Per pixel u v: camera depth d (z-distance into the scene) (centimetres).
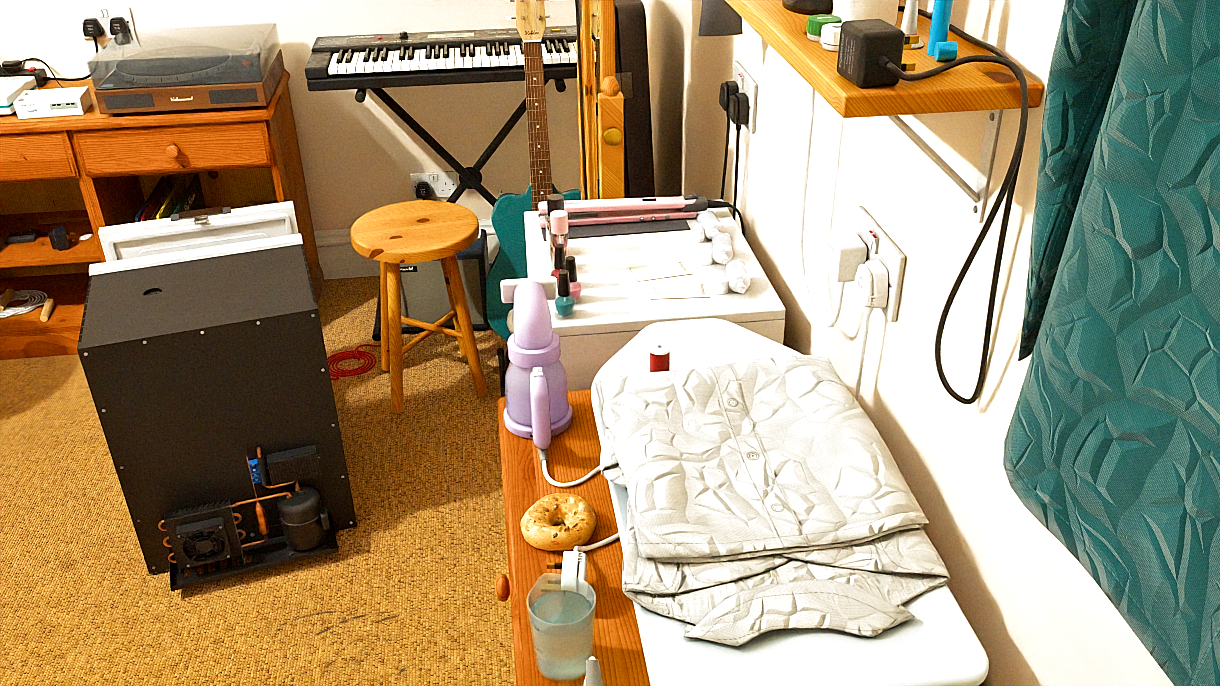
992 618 102.1
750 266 164.0
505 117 325.2
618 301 154.5
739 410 119.2
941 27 90.9
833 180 138.8
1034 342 76.5
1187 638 58.4
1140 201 57.7
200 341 200.9
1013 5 88.9
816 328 151.4
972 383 102.4
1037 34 85.5
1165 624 60.2
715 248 163.5
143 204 318.3
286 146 298.2
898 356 120.9
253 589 218.7
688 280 160.1
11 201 314.5
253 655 203.1
